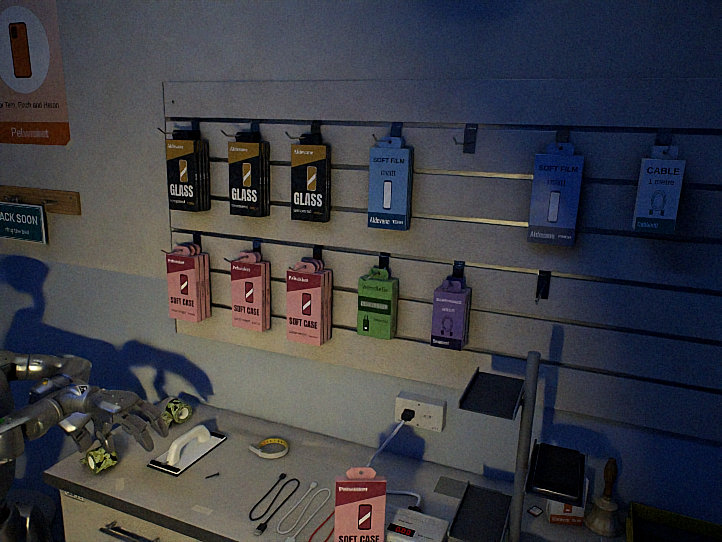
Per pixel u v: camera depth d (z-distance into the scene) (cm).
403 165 123.4
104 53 156.7
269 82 136.6
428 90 122.1
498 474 137.3
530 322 124.3
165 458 140.5
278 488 131.2
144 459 141.1
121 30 152.8
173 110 149.4
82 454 142.5
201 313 153.7
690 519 119.7
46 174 175.8
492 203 121.9
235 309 149.0
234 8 138.1
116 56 155.3
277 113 137.6
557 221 114.4
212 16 141.0
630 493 125.7
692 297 110.6
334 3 128.0
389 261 134.4
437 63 121.9
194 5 142.3
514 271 124.1
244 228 148.7
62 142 170.1
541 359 126.4
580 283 118.3
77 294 182.0
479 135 119.9
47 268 184.9
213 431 154.8
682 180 99.2
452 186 124.5
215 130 145.6
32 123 173.3
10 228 181.2
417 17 121.5
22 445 107.1
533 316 125.0
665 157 100.3
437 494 130.7
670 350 114.3
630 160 109.7
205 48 143.7
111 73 157.3
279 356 155.6
